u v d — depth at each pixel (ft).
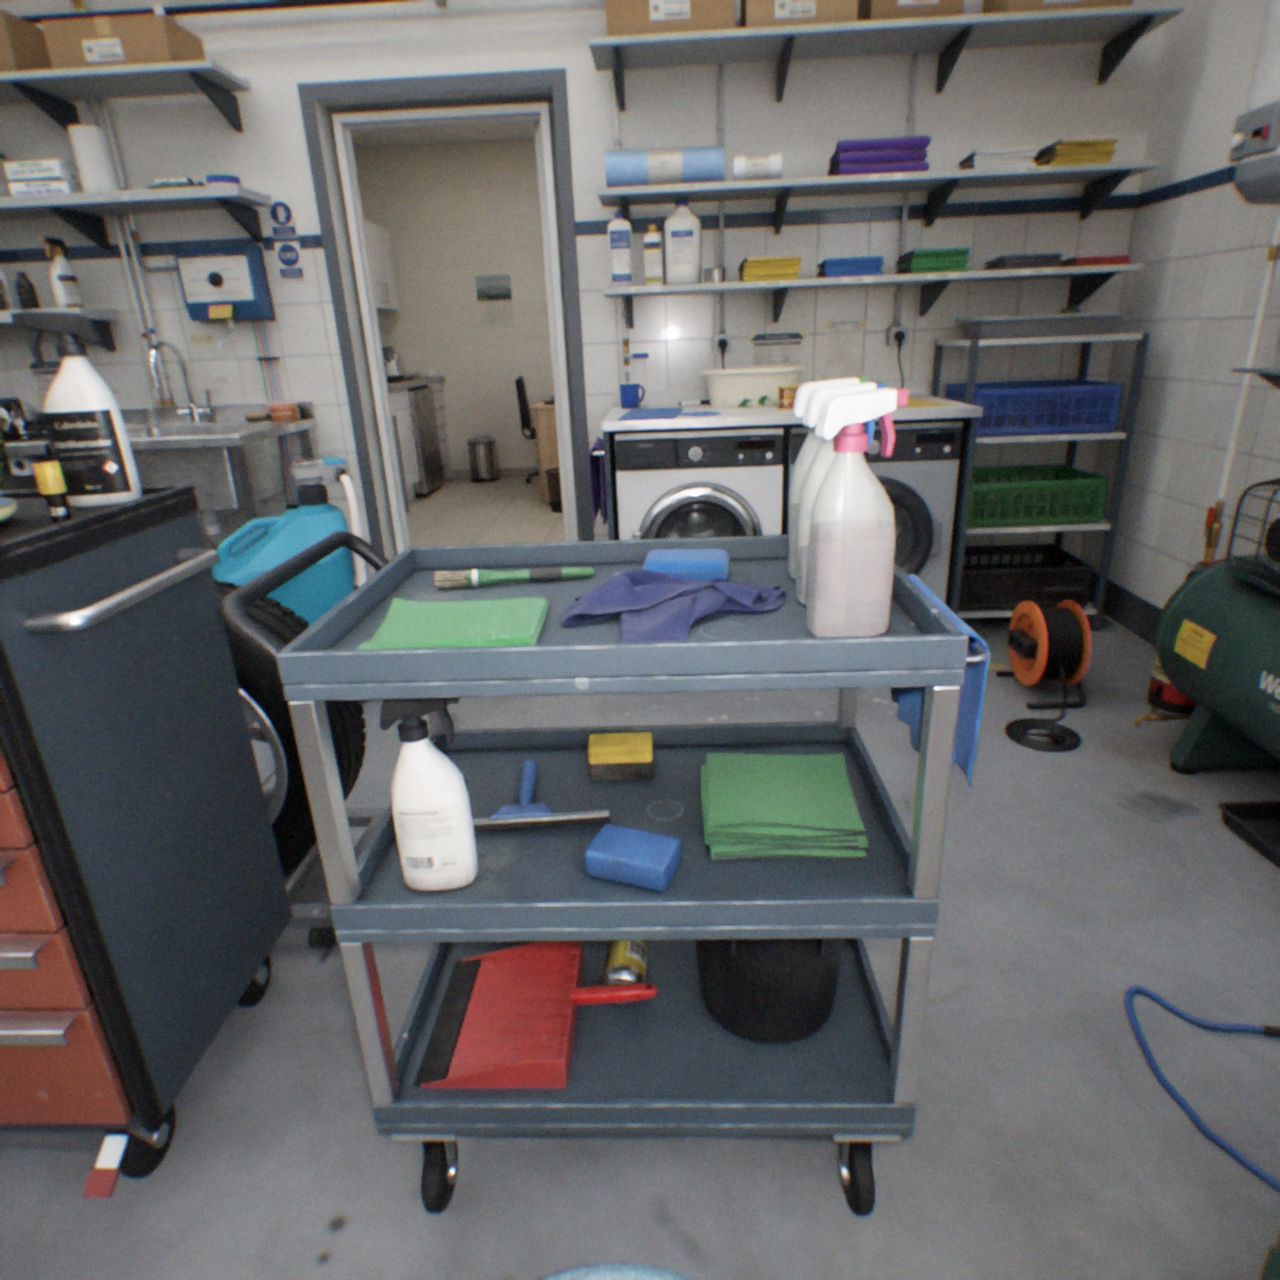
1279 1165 3.862
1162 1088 4.271
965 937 5.380
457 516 19.271
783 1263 3.544
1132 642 10.127
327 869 3.061
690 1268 3.540
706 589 3.336
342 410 11.278
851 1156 3.670
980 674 3.047
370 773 7.779
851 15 8.659
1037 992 4.915
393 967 5.332
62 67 9.032
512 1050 3.854
